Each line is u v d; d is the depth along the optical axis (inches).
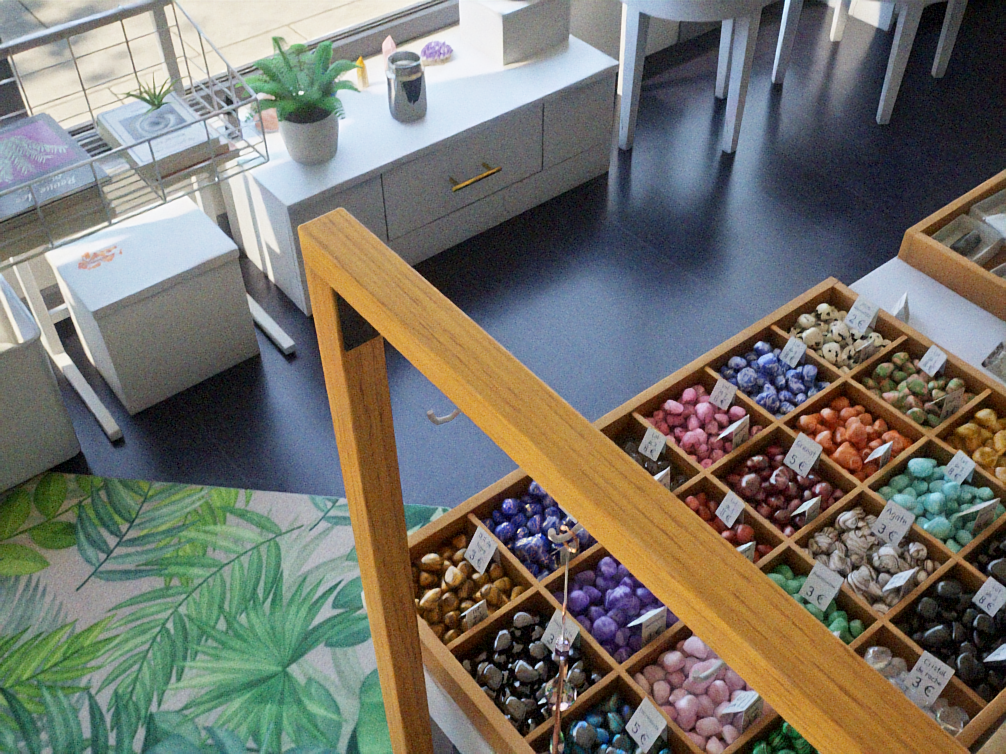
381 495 26.02
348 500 26.85
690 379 43.74
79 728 67.74
